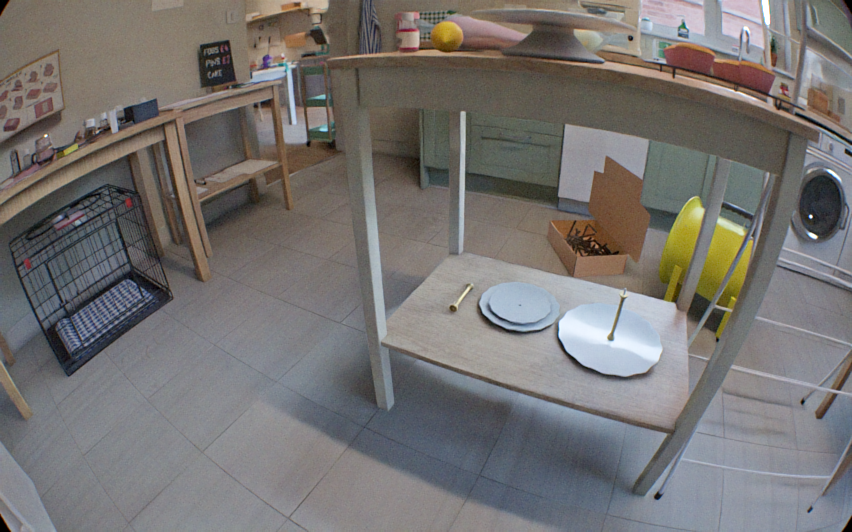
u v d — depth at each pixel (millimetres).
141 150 1679
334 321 1422
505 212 2206
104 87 1358
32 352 1138
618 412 728
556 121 535
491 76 547
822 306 1313
